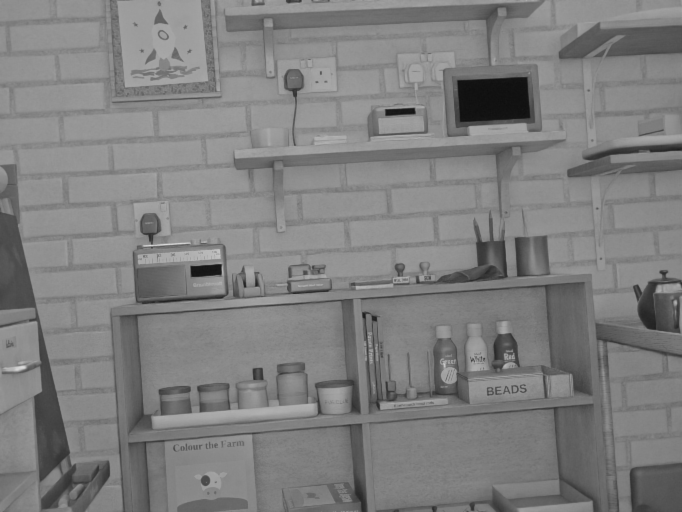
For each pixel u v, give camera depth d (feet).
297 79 7.831
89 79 7.813
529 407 7.070
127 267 7.810
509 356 7.770
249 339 7.861
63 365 7.754
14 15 7.766
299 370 7.444
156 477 7.776
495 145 7.425
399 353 7.966
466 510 7.588
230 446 7.778
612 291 8.161
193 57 7.837
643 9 8.223
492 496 7.848
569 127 8.148
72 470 6.772
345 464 7.911
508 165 7.767
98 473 6.471
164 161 7.849
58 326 7.754
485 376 7.121
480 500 8.002
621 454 8.134
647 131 7.677
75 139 7.789
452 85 7.609
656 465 7.864
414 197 8.021
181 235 7.848
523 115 7.651
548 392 7.138
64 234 7.767
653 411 8.164
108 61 7.822
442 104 8.055
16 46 7.762
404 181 8.018
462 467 7.994
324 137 7.328
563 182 8.141
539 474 8.050
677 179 8.223
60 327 7.756
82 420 7.754
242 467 7.768
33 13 7.780
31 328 5.137
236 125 7.902
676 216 8.213
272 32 7.640
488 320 8.036
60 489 6.340
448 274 7.542
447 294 8.010
